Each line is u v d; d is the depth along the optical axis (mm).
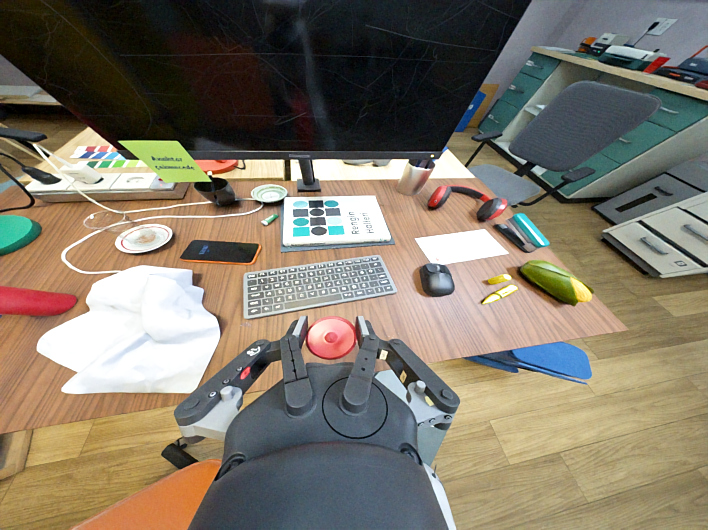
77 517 602
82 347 269
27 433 688
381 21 177
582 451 782
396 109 252
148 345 263
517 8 179
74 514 605
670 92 1156
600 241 1535
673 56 1414
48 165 508
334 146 292
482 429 800
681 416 879
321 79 212
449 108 259
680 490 737
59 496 623
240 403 90
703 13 1289
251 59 190
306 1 161
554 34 1970
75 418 235
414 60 206
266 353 122
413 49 198
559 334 342
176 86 203
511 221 459
